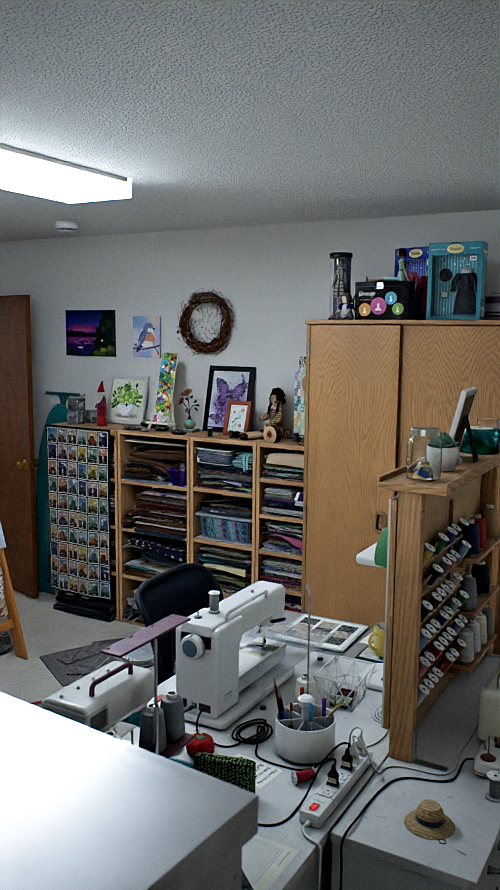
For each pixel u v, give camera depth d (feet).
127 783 2.905
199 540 15.237
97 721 5.621
